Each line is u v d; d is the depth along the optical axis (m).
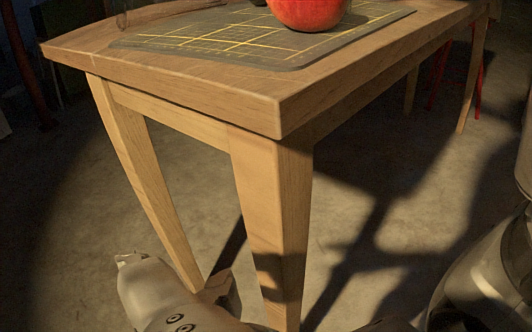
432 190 1.259
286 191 0.306
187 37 0.272
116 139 0.522
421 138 1.559
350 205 1.241
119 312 0.919
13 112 2.154
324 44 0.226
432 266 0.971
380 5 0.365
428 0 0.449
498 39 3.221
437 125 1.648
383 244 1.075
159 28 0.322
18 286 0.977
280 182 0.291
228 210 1.271
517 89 2.020
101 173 1.522
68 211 1.315
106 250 1.133
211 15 0.348
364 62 0.219
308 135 0.294
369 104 1.866
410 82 1.602
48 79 2.163
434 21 0.320
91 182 1.470
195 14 0.365
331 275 0.999
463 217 1.121
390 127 1.656
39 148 1.786
